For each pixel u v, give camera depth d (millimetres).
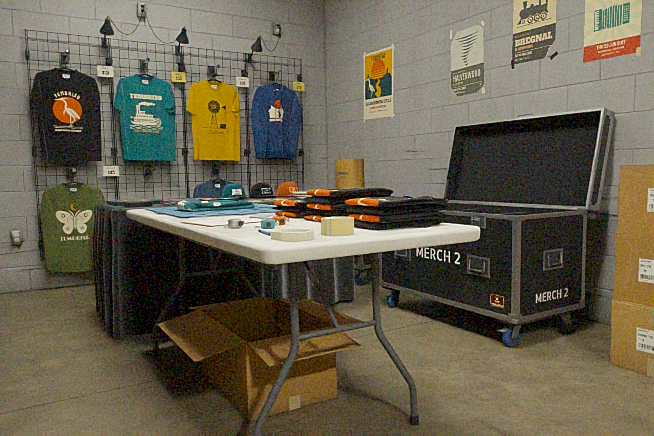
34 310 3662
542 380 2290
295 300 1642
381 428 1889
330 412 2022
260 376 1971
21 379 2411
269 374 1990
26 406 2125
